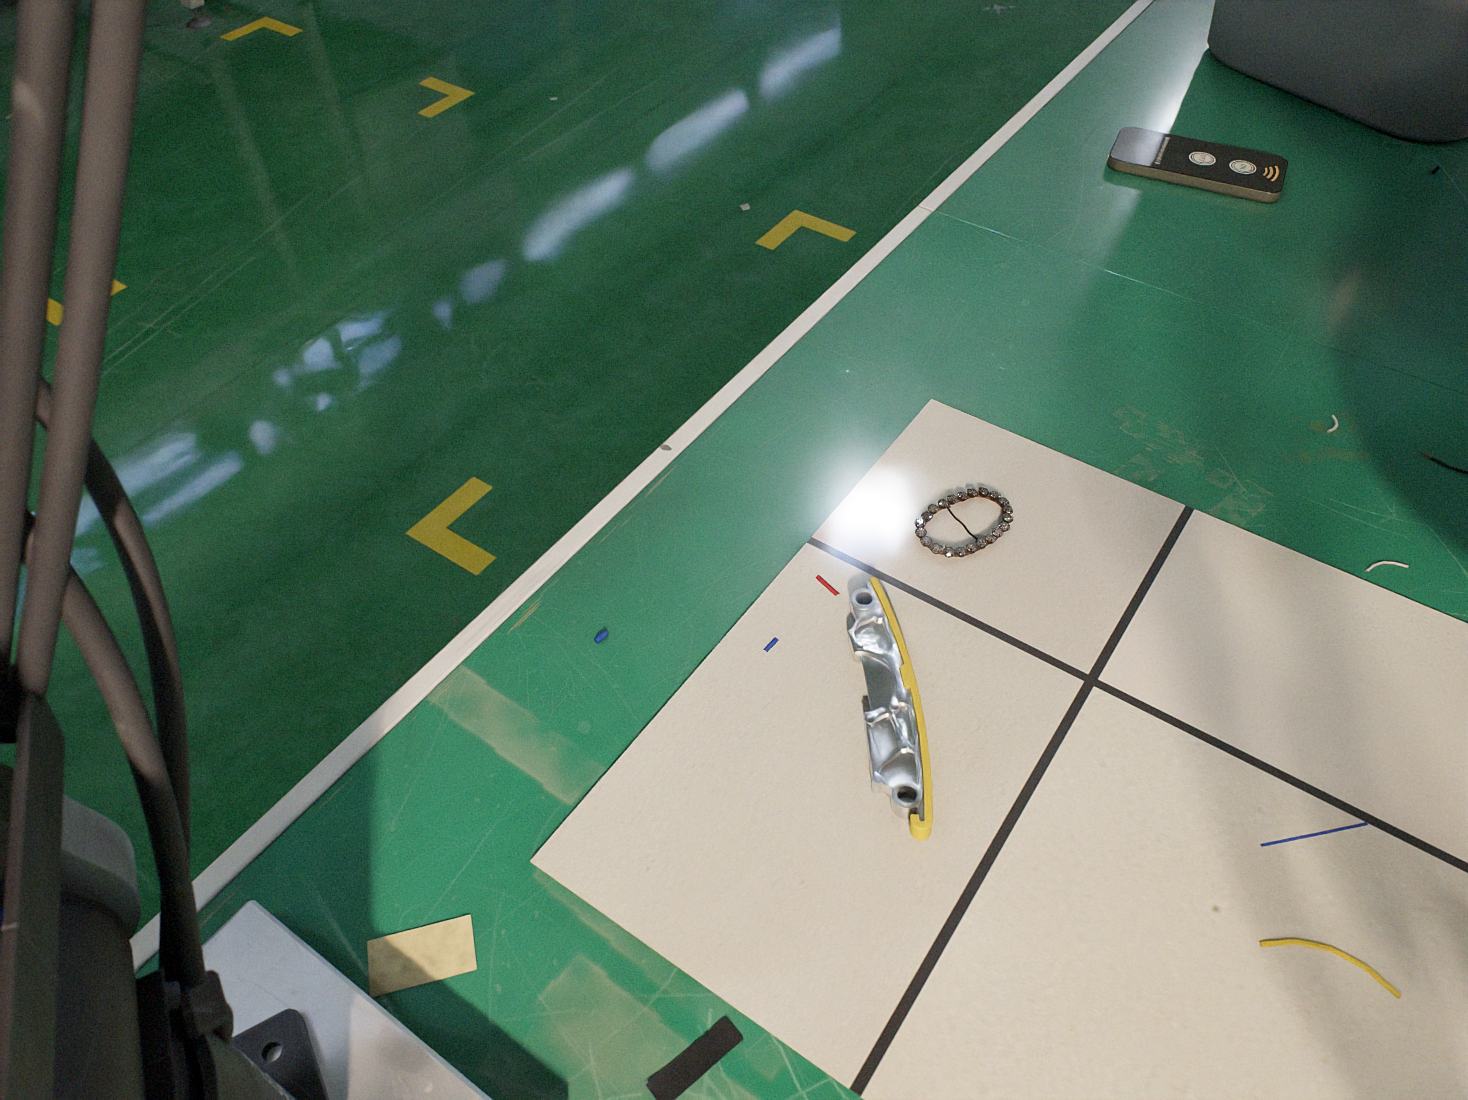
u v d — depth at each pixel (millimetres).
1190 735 409
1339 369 554
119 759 1317
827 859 376
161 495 1613
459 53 2584
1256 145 704
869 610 439
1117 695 421
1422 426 525
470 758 405
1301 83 734
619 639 442
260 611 1467
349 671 1402
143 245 2050
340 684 1388
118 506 207
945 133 2324
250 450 1677
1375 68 691
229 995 330
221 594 1487
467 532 1562
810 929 360
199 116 2382
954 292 599
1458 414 531
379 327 1881
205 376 1795
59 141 134
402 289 1955
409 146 2293
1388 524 483
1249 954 354
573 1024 342
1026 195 665
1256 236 634
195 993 236
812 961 353
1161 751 404
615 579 463
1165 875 372
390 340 1857
